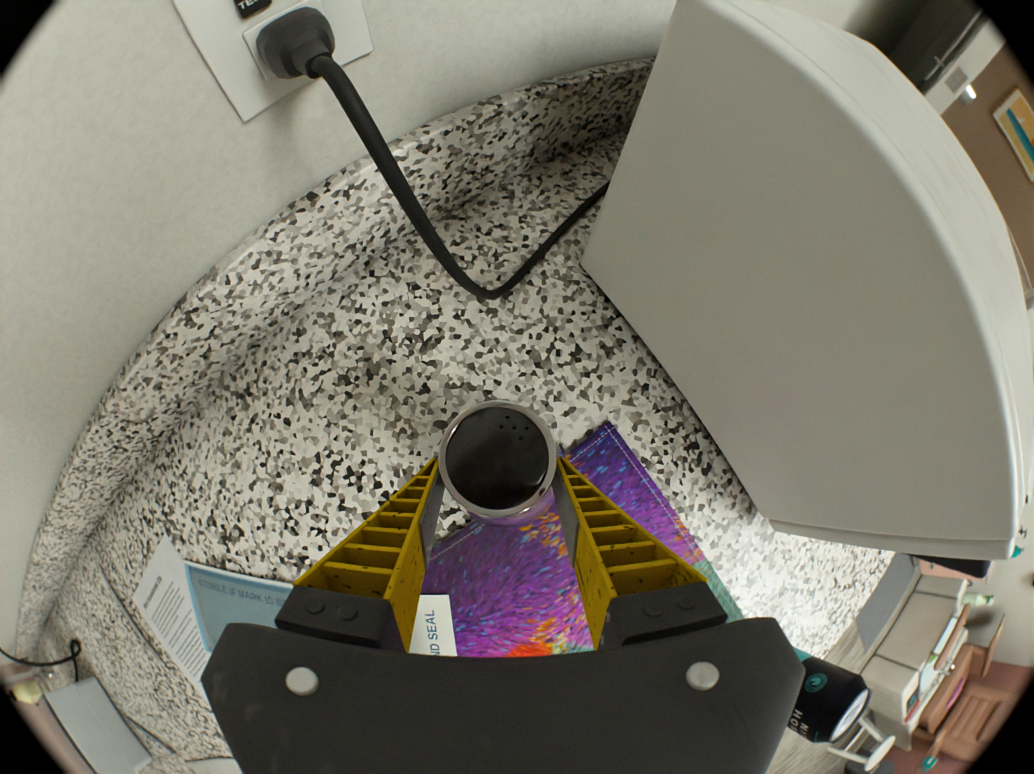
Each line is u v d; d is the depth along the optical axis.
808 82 0.050
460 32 0.134
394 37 0.117
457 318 0.239
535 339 0.238
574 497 0.120
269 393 0.224
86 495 0.152
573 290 0.247
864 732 0.728
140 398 0.162
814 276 0.091
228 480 0.209
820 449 0.127
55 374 0.093
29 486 0.088
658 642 0.051
